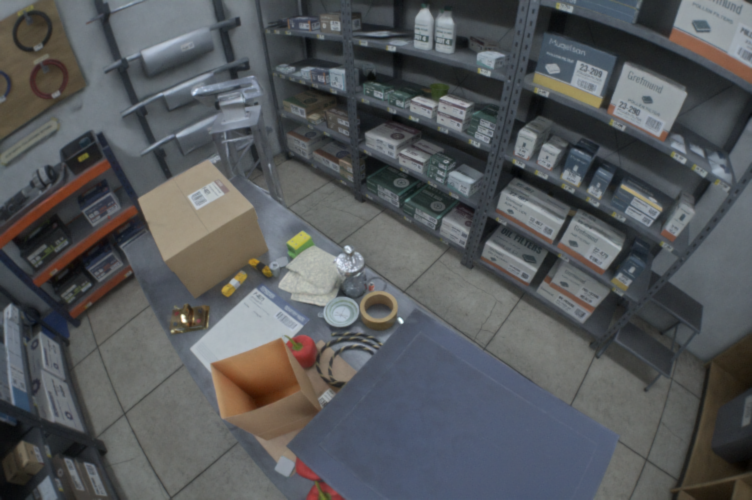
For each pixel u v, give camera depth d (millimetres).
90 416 1383
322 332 860
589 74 974
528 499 391
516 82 1166
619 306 1897
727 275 1220
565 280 1629
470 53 1398
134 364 1640
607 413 1448
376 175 2395
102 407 1433
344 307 902
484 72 1237
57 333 1581
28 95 1113
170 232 838
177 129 2138
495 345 1767
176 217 879
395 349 573
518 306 1931
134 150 1946
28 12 821
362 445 461
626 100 924
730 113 863
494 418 483
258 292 942
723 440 1039
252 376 638
